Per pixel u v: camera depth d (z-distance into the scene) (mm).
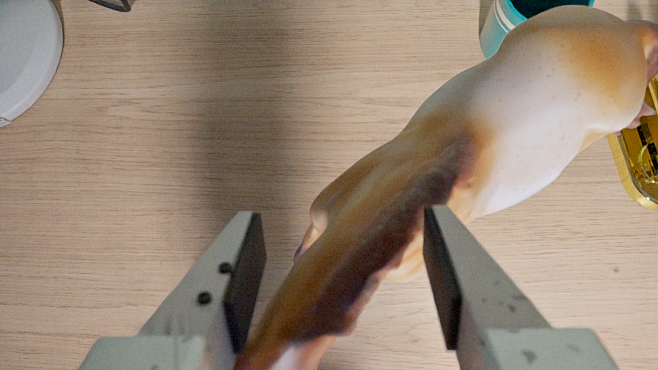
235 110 504
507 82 142
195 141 500
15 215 499
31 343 469
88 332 467
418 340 441
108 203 494
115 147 506
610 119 140
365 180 129
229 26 526
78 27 542
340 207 138
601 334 429
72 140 512
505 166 140
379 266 97
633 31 156
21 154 514
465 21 505
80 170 504
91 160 505
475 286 81
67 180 503
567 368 61
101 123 514
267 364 90
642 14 491
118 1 545
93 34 538
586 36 142
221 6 532
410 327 444
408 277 148
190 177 492
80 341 466
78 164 506
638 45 153
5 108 504
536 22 149
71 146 511
